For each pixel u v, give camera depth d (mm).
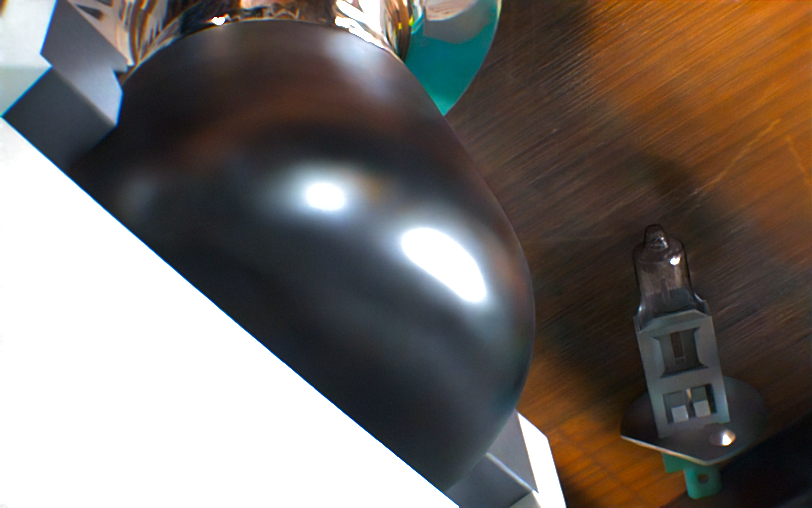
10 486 67
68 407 75
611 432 269
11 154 86
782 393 270
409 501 104
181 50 141
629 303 249
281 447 93
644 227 238
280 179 121
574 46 213
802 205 240
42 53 121
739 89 223
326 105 128
